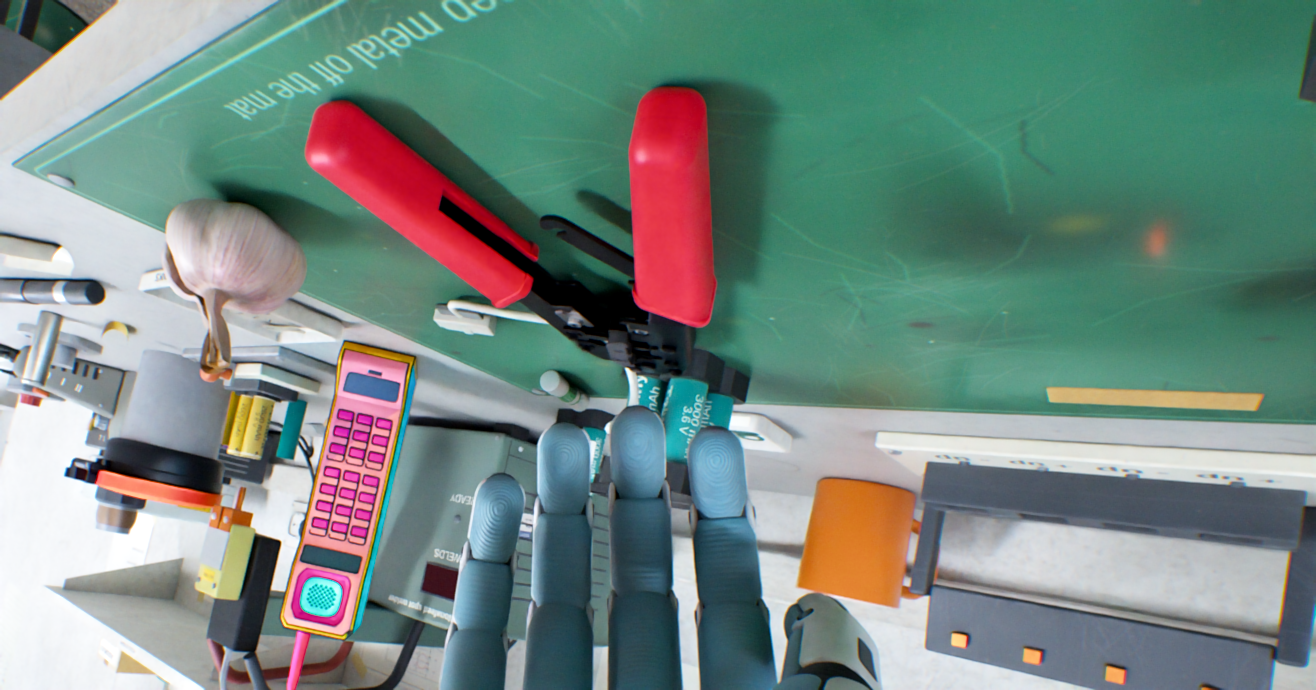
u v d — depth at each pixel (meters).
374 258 0.343
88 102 0.256
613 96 0.185
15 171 0.340
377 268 0.356
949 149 0.178
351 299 0.419
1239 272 0.205
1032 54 0.145
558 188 0.238
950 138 0.174
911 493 0.632
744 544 0.195
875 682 0.151
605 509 0.848
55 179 0.325
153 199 0.329
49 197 0.365
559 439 0.195
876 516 0.624
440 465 0.776
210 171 0.285
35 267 0.467
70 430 2.392
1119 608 0.615
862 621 0.737
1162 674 0.414
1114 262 0.212
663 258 0.223
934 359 0.314
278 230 0.304
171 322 0.613
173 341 0.703
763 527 0.821
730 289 0.288
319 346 0.578
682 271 0.230
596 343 0.333
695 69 0.169
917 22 0.143
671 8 0.153
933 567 0.490
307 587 0.527
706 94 0.177
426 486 0.783
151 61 0.221
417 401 0.740
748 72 0.166
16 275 0.564
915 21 0.143
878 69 0.157
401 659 0.776
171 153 0.277
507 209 0.262
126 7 0.243
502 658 0.186
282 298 0.319
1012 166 0.179
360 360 0.526
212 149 0.266
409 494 0.798
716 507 0.196
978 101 0.160
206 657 1.209
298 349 0.609
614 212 0.246
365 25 0.179
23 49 0.874
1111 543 0.627
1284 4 0.126
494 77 0.188
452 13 0.168
